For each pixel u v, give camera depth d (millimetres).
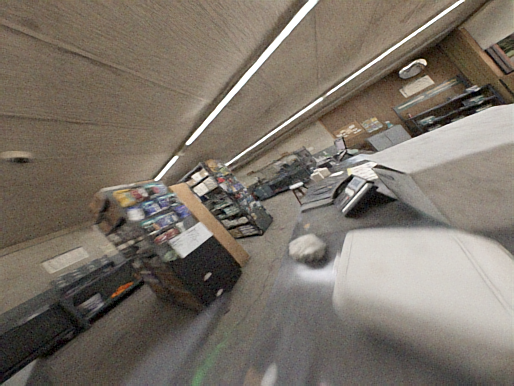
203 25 853
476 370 154
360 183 547
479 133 284
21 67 673
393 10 1527
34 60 671
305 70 1818
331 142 5164
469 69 3209
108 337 1990
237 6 843
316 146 5444
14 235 2400
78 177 1704
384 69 3178
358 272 252
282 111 2795
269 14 970
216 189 3371
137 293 3059
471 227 284
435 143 332
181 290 1583
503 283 160
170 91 1178
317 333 251
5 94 734
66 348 2252
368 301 207
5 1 509
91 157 1482
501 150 237
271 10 952
